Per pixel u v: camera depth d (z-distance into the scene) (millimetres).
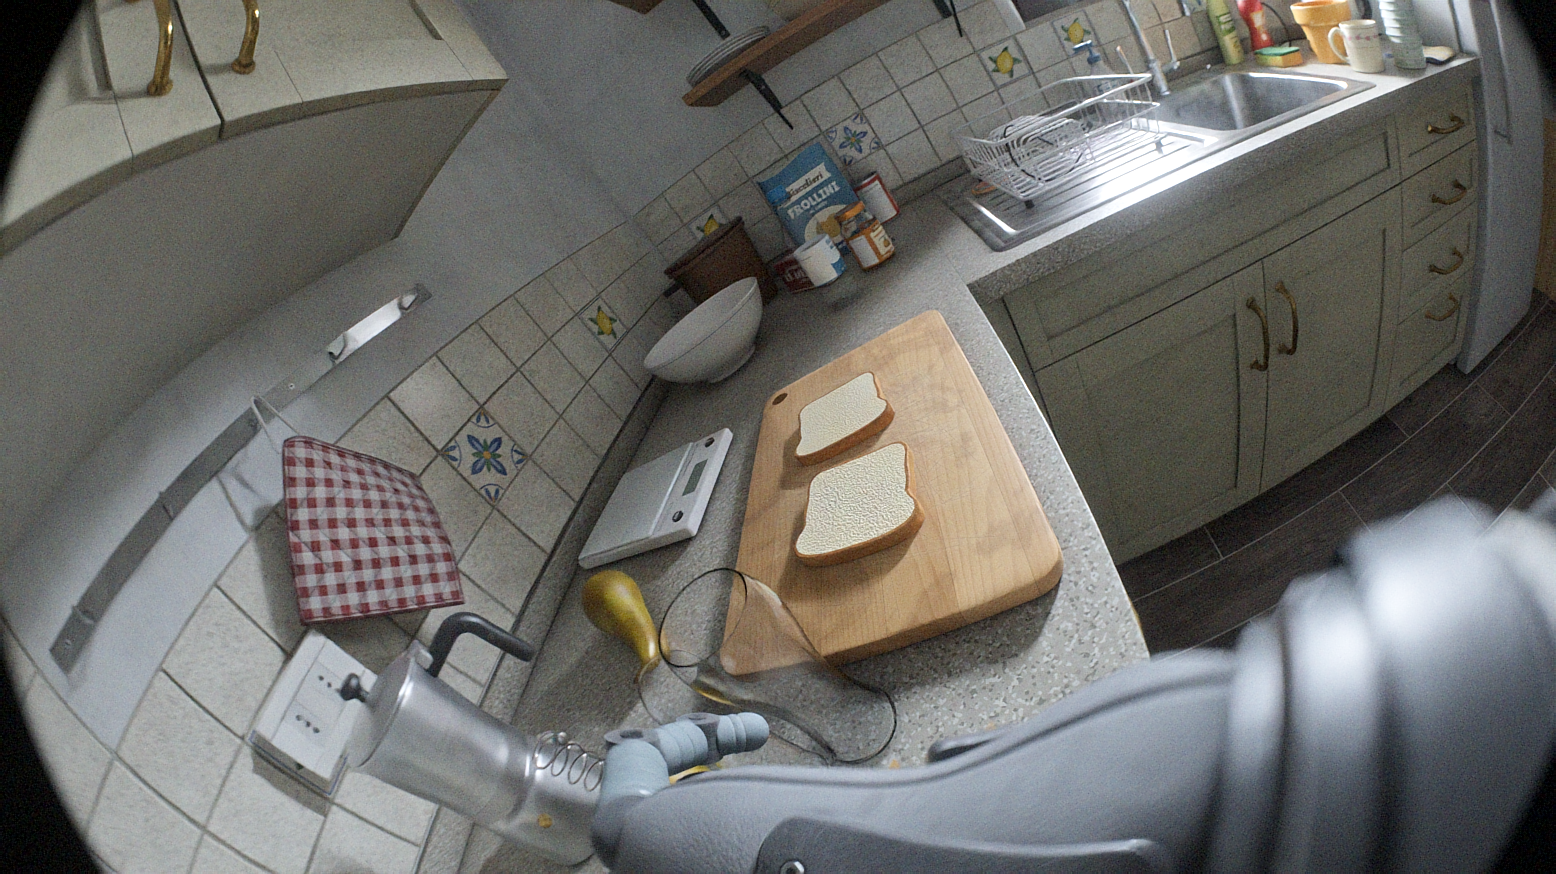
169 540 173
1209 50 682
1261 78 531
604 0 808
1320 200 420
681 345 923
